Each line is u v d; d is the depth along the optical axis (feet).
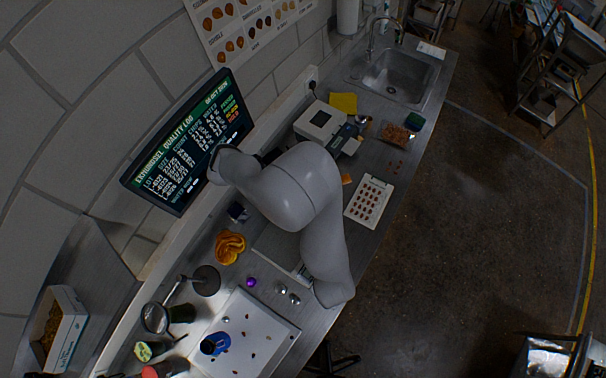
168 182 2.034
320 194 0.923
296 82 3.541
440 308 5.000
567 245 5.009
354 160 3.641
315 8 3.033
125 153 1.742
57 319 1.092
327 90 4.340
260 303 2.784
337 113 3.490
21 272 1.019
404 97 4.860
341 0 3.061
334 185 0.965
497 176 6.363
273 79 3.161
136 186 1.710
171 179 2.054
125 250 2.133
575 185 5.812
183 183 2.226
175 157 1.983
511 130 7.068
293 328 2.619
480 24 10.426
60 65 0.936
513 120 7.259
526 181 6.164
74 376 0.982
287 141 3.896
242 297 2.825
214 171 1.705
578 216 5.318
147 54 1.496
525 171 6.319
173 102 1.974
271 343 2.545
